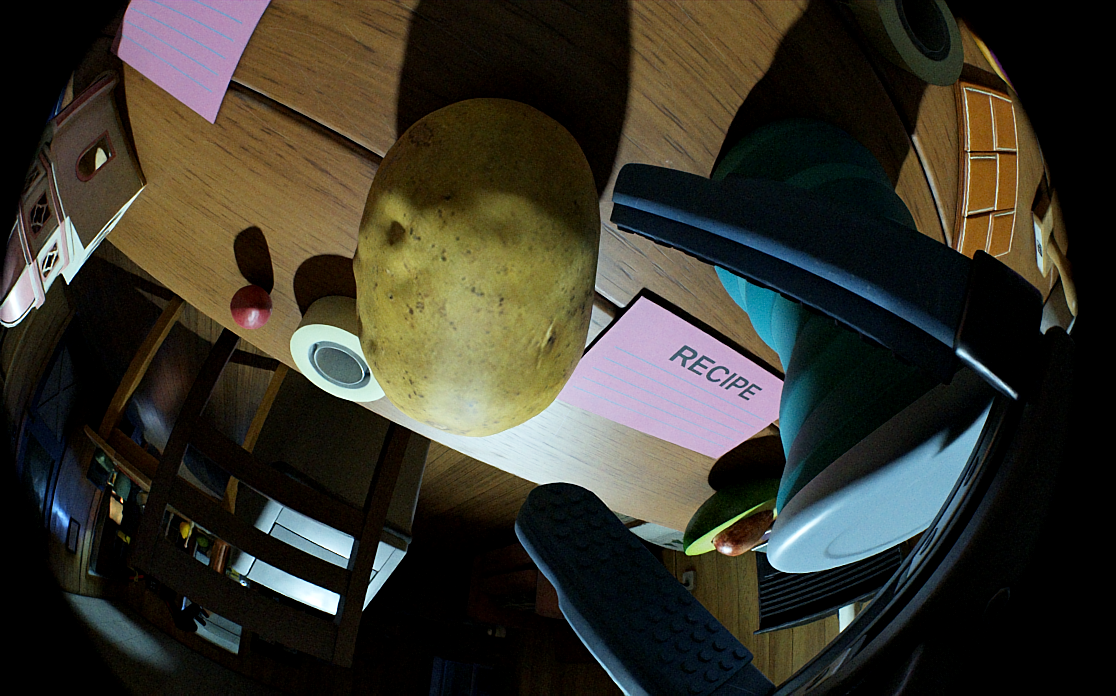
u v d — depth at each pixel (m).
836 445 0.057
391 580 3.493
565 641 2.192
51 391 1.146
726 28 0.091
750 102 0.108
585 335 0.125
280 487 0.576
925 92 0.077
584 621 0.064
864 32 0.072
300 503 0.588
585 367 0.203
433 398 0.110
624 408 0.224
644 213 0.059
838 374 0.066
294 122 0.122
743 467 0.272
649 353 0.193
